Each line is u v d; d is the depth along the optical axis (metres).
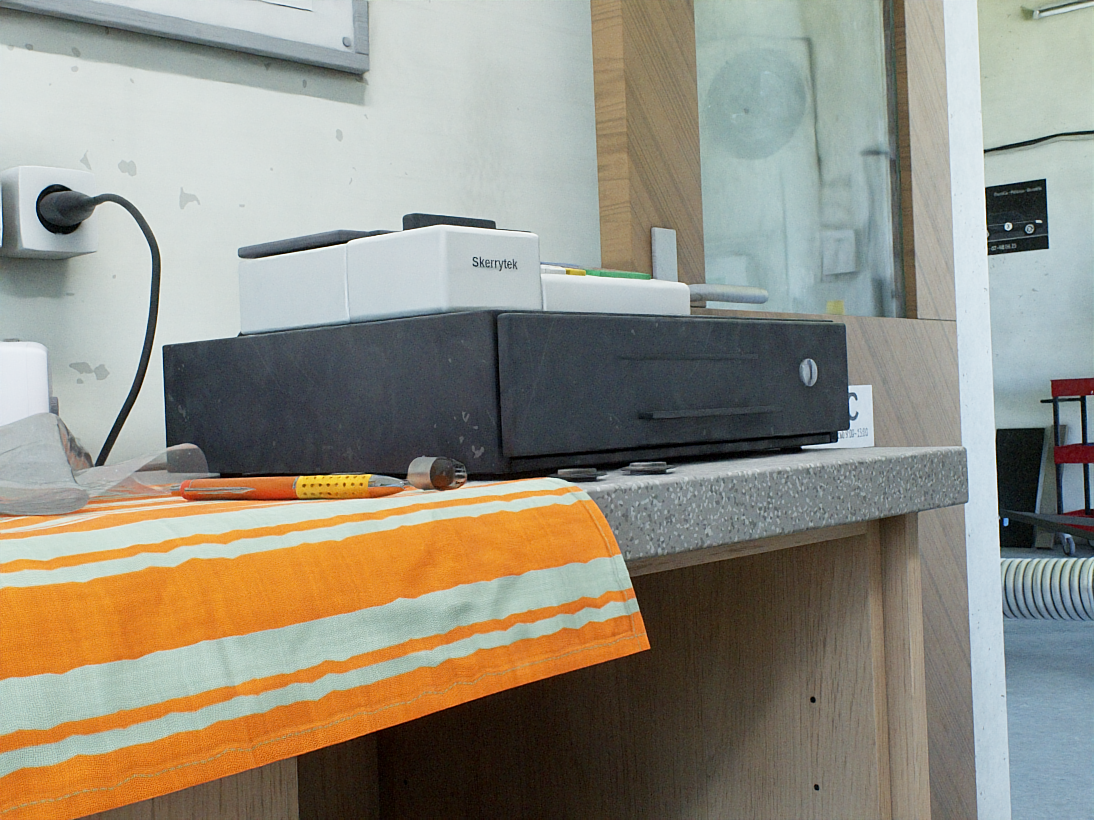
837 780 1.019
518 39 1.573
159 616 0.482
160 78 1.235
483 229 0.879
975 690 2.186
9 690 0.436
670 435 0.871
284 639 0.515
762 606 1.058
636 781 1.146
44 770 0.436
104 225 1.190
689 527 0.745
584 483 0.719
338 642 0.533
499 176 1.544
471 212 1.511
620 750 1.157
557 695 1.202
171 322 1.235
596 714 1.173
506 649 0.594
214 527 0.525
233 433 0.942
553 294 0.923
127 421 1.201
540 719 1.217
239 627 0.502
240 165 1.294
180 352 0.981
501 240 0.888
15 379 0.861
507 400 0.771
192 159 1.256
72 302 1.167
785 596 1.044
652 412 0.841
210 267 1.267
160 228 1.230
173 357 0.987
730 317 0.944
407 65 1.449
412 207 1.448
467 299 0.865
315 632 0.527
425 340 0.812
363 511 0.579
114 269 1.196
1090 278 8.250
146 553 0.495
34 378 0.865
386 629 0.552
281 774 0.596
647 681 1.135
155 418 1.221
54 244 1.103
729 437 0.918
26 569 0.462
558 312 0.817
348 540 0.559
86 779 0.444
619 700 1.156
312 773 1.307
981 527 2.218
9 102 1.132
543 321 0.789
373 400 0.844
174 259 1.239
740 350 0.929
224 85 1.284
